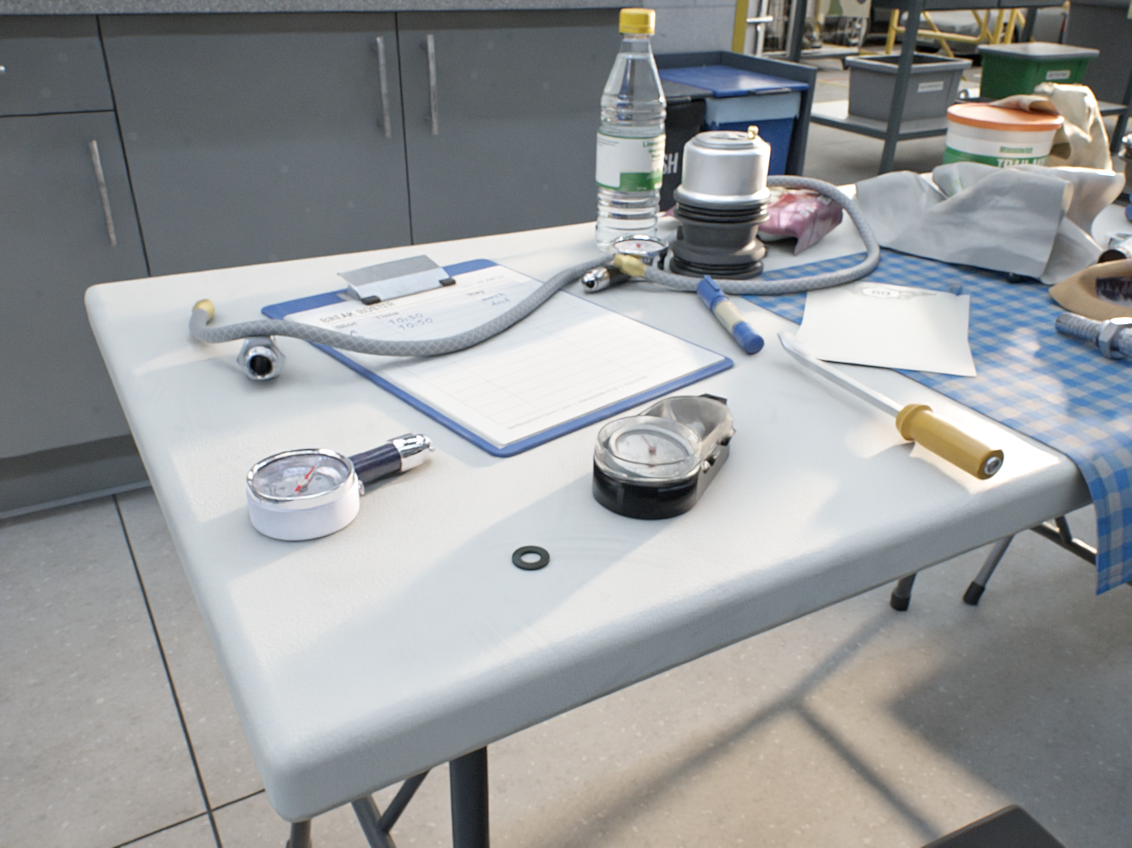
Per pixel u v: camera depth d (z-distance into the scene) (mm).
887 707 1446
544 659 431
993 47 4943
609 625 449
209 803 1263
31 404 1699
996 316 817
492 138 1920
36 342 1661
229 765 1314
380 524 516
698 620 471
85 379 1727
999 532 584
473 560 489
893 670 1518
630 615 456
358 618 447
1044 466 596
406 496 542
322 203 1804
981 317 814
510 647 432
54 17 1479
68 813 1240
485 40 1830
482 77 1857
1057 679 1513
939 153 4982
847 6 4141
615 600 463
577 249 962
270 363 654
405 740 403
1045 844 705
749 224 859
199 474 557
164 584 1658
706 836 1233
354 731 391
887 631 1601
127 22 1529
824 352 737
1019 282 895
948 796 1303
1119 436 629
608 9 1931
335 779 392
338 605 455
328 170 1783
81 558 1717
